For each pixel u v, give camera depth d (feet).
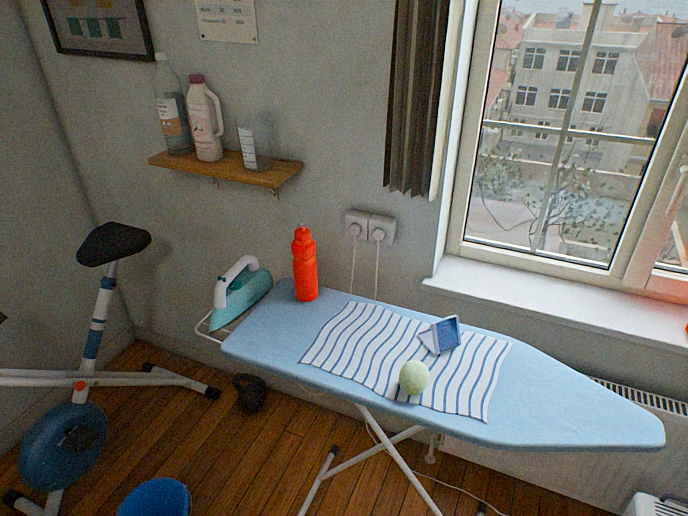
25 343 6.545
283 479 6.259
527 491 6.088
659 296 4.767
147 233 5.749
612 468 5.082
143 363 8.028
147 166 6.059
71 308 7.114
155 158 5.151
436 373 4.001
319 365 4.088
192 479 6.272
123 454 6.592
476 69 4.358
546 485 5.642
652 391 4.755
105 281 5.707
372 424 4.734
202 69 4.945
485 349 4.231
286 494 6.088
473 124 4.630
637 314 4.607
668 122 3.965
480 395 3.800
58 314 6.929
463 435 3.522
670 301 4.748
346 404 6.949
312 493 6.015
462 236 5.407
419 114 3.936
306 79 4.521
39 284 6.543
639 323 4.498
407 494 6.071
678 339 4.313
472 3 3.865
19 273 6.242
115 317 7.965
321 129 4.738
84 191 6.876
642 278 4.669
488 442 3.467
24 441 5.282
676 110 3.897
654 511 4.243
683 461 4.666
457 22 3.565
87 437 5.355
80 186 6.797
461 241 5.425
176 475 6.322
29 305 6.474
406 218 4.876
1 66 5.490
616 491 5.227
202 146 4.959
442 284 5.044
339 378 3.970
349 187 4.964
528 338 5.035
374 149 4.614
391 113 4.152
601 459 5.092
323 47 4.288
